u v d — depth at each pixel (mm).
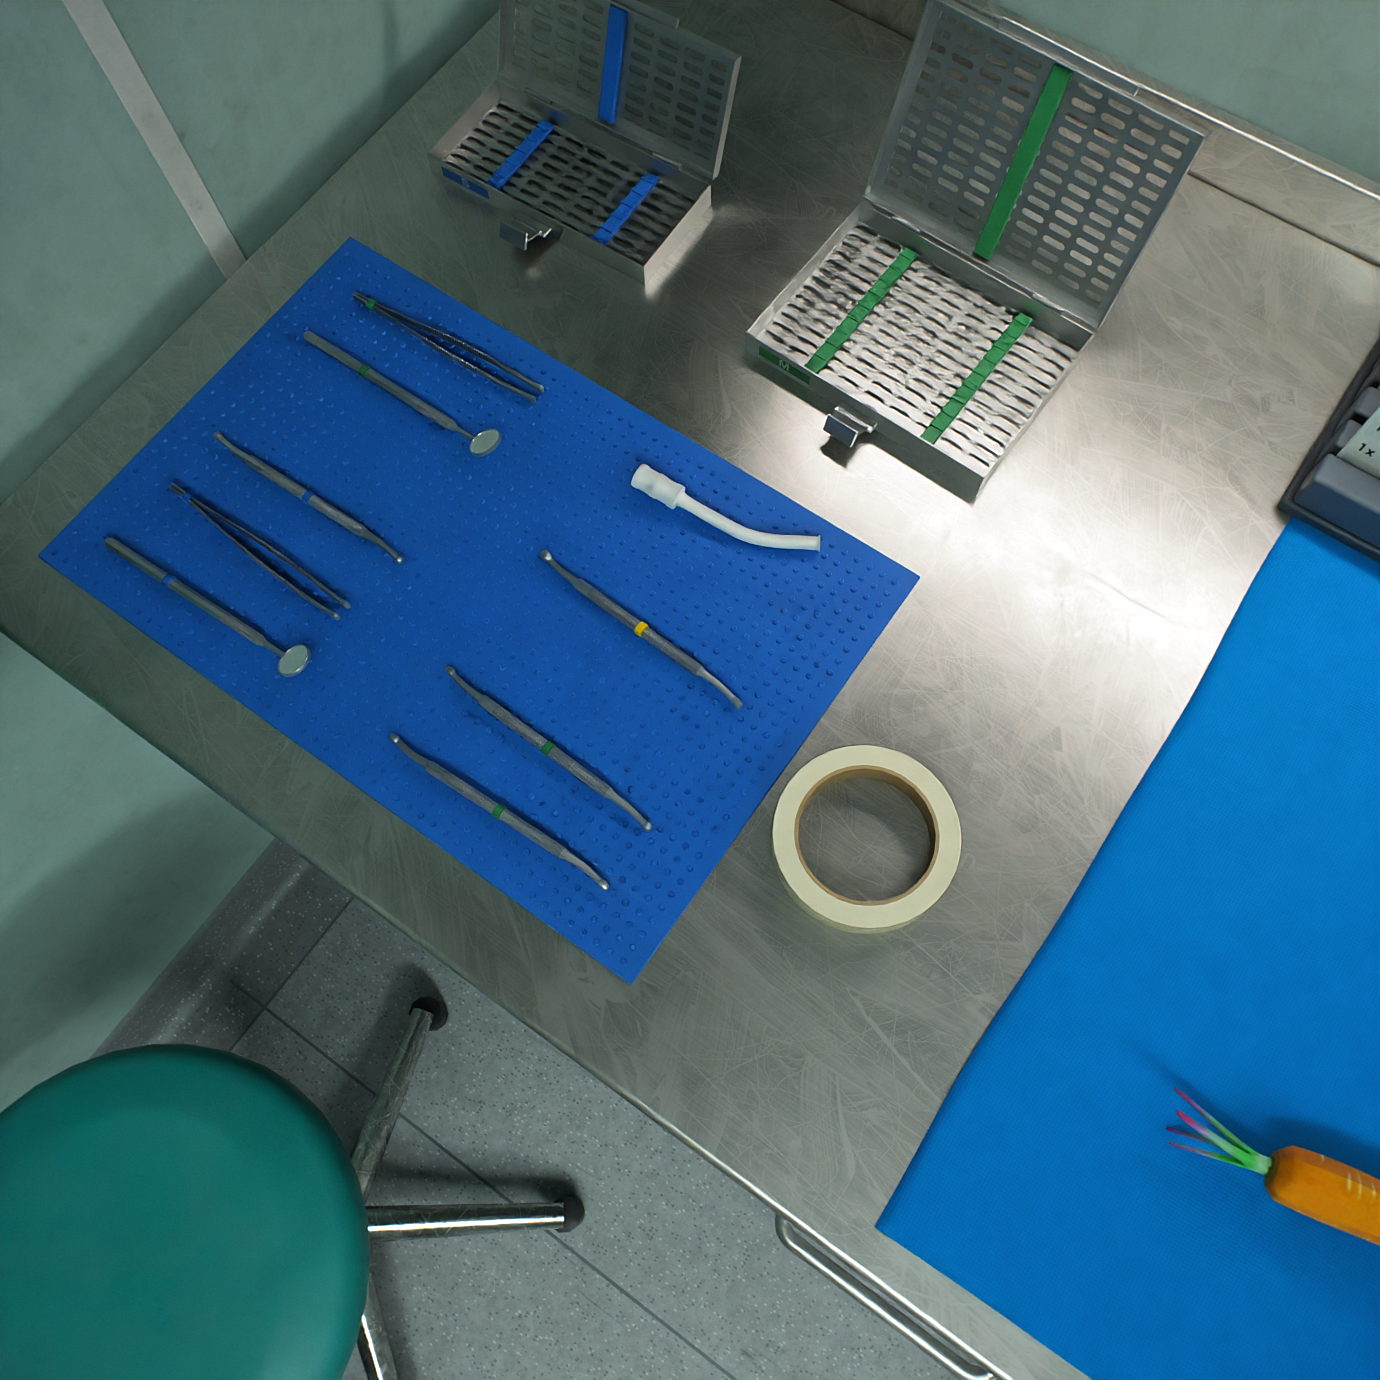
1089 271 757
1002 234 776
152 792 1210
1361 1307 593
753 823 685
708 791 690
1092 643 718
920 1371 1379
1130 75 810
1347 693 702
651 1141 1471
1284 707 701
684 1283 1416
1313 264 808
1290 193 804
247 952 1562
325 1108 1494
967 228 825
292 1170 894
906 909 648
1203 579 731
